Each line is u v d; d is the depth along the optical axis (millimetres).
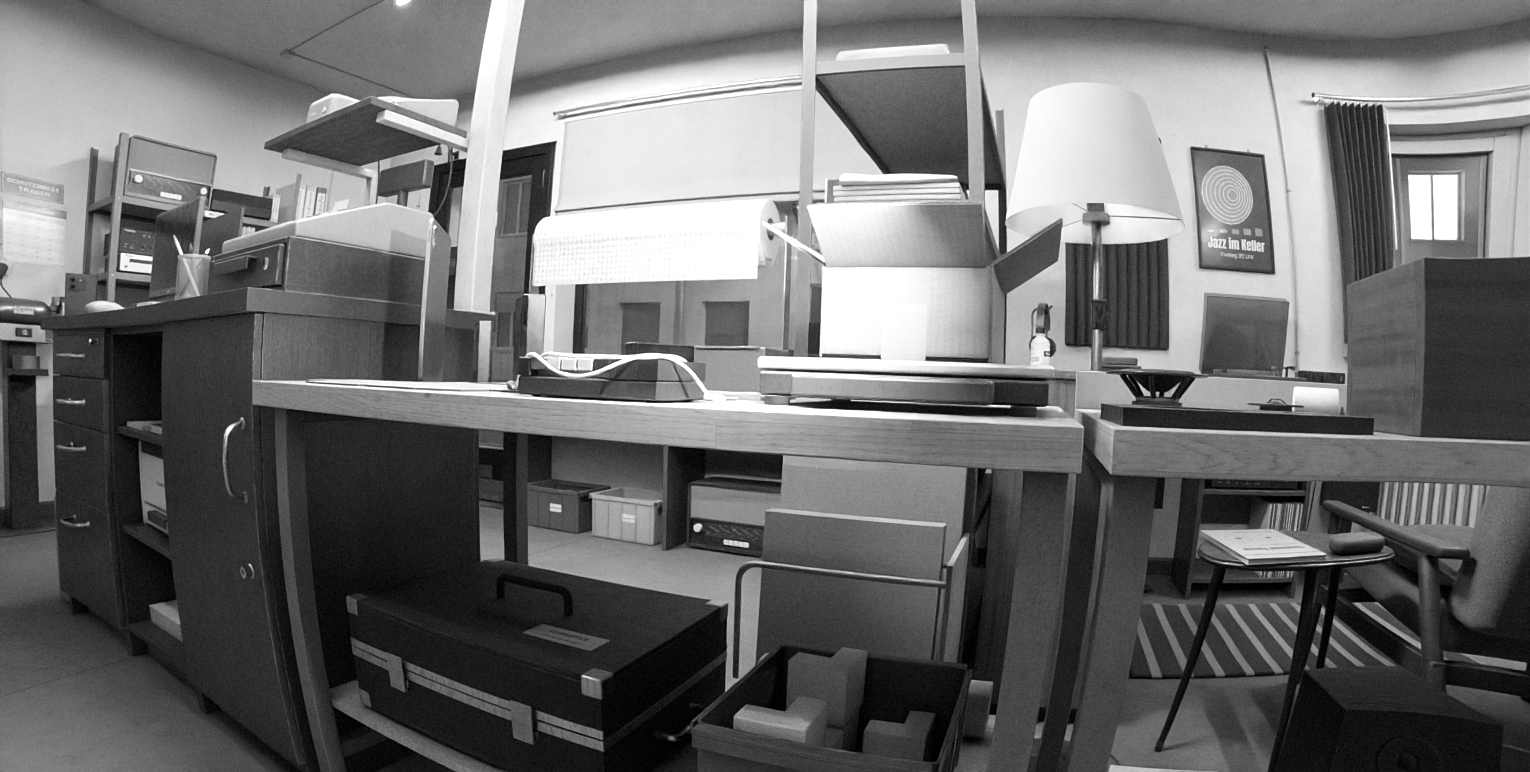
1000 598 1640
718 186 3722
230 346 1018
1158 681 1777
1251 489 2484
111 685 1221
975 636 2292
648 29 3596
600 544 3462
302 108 3843
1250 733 1335
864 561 1465
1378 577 1240
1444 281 439
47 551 2036
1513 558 865
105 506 1349
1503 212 2354
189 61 2971
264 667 1018
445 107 1447
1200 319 2908
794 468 1681
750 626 2383
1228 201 2821
